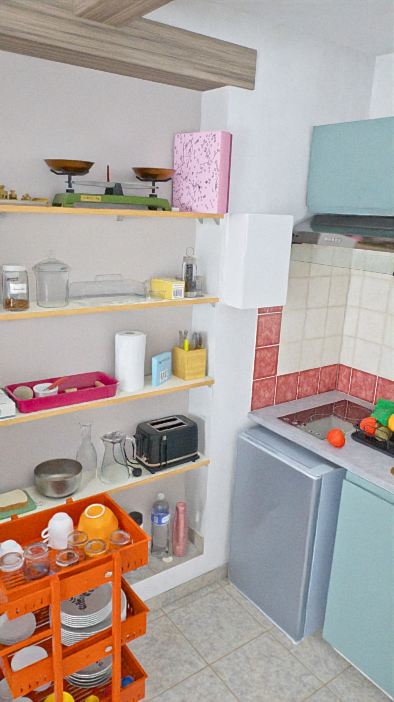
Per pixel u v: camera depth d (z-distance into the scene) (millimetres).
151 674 2115
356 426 2382
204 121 2152
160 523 2445
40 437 2092
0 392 1897
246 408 2493
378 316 2585
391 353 2551
